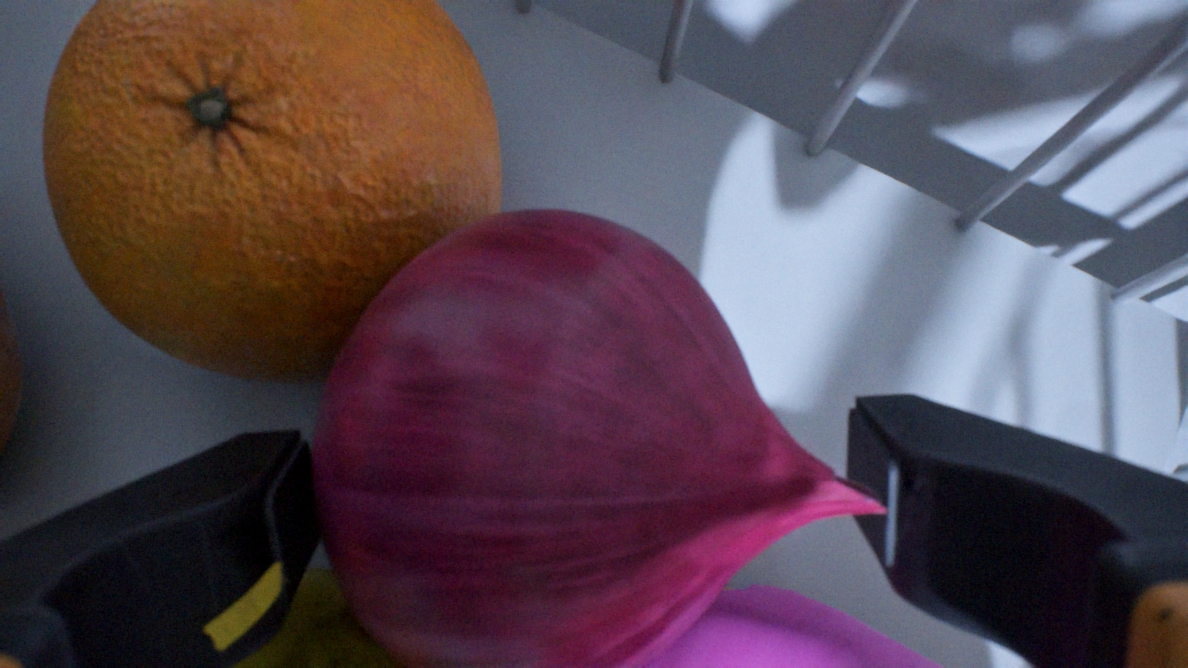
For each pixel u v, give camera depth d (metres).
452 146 0.149
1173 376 0.204
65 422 0.193
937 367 0.202
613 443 0.114
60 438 0.192
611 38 0.276
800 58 0.242
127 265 0.140
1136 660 0.069
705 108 0.215
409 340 0.118
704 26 0.249
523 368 0.113
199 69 0.136
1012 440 0.119
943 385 0.201
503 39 0.217
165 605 0.113
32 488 0.190
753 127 0.214
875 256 0.208
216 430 0.194
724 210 0.209
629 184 0.210
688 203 0.209
